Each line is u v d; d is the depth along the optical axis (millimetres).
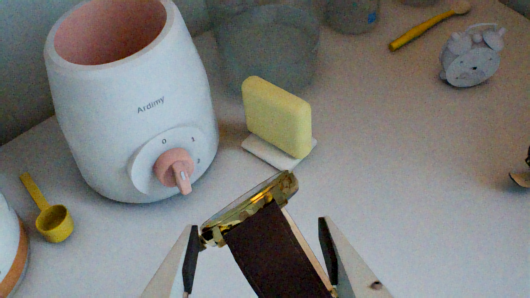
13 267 415
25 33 499
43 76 542
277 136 475
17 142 533
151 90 388
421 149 489
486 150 483
